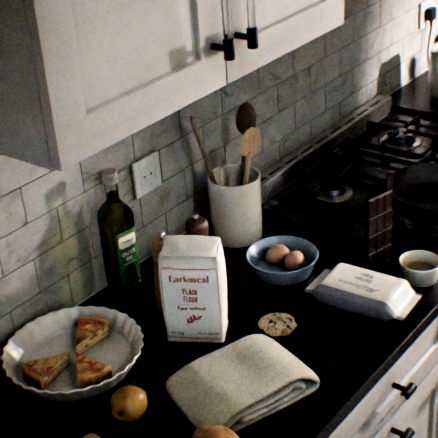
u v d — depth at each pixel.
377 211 1.832
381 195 1.824
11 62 1.213
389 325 1.713
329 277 1.781
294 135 2.383
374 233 1.853
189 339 1.706
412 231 2.017
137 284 1.847
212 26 1.437
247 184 1.944
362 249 1.969
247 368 1.547
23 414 1.561
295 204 2.209
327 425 1.482
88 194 1.802
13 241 1.671
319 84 2.422
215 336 1.693
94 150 1.289
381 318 1.704
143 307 1.830
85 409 1.561
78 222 1.799
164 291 1.659
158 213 1.999
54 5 1.163
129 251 1.802
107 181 1.735
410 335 1.684
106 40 1.264
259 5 1.537
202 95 1.460
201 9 1.404
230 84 2.097
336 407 1.518
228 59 1.428
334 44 2.435
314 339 1.692
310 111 2.419
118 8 1.267
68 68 1.209
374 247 1.868
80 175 1.770
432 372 1.902
